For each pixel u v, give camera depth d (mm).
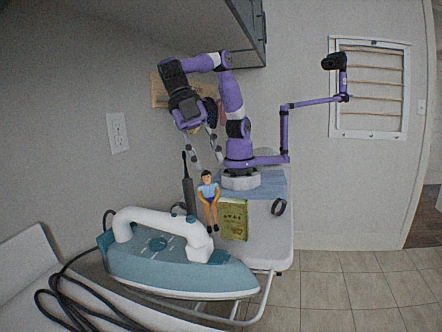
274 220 484
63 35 295
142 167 614
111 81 458
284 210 511
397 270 1146
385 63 1020
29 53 234
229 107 611
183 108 341
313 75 1183
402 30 907
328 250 1518
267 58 1224
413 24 865
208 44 736
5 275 190
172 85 364
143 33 535
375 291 1030
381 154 1205
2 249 195
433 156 2321
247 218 402
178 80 369
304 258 1467
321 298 1077
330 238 1480
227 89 575
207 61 477
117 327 200
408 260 1205
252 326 946
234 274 274
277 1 1078
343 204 1385
